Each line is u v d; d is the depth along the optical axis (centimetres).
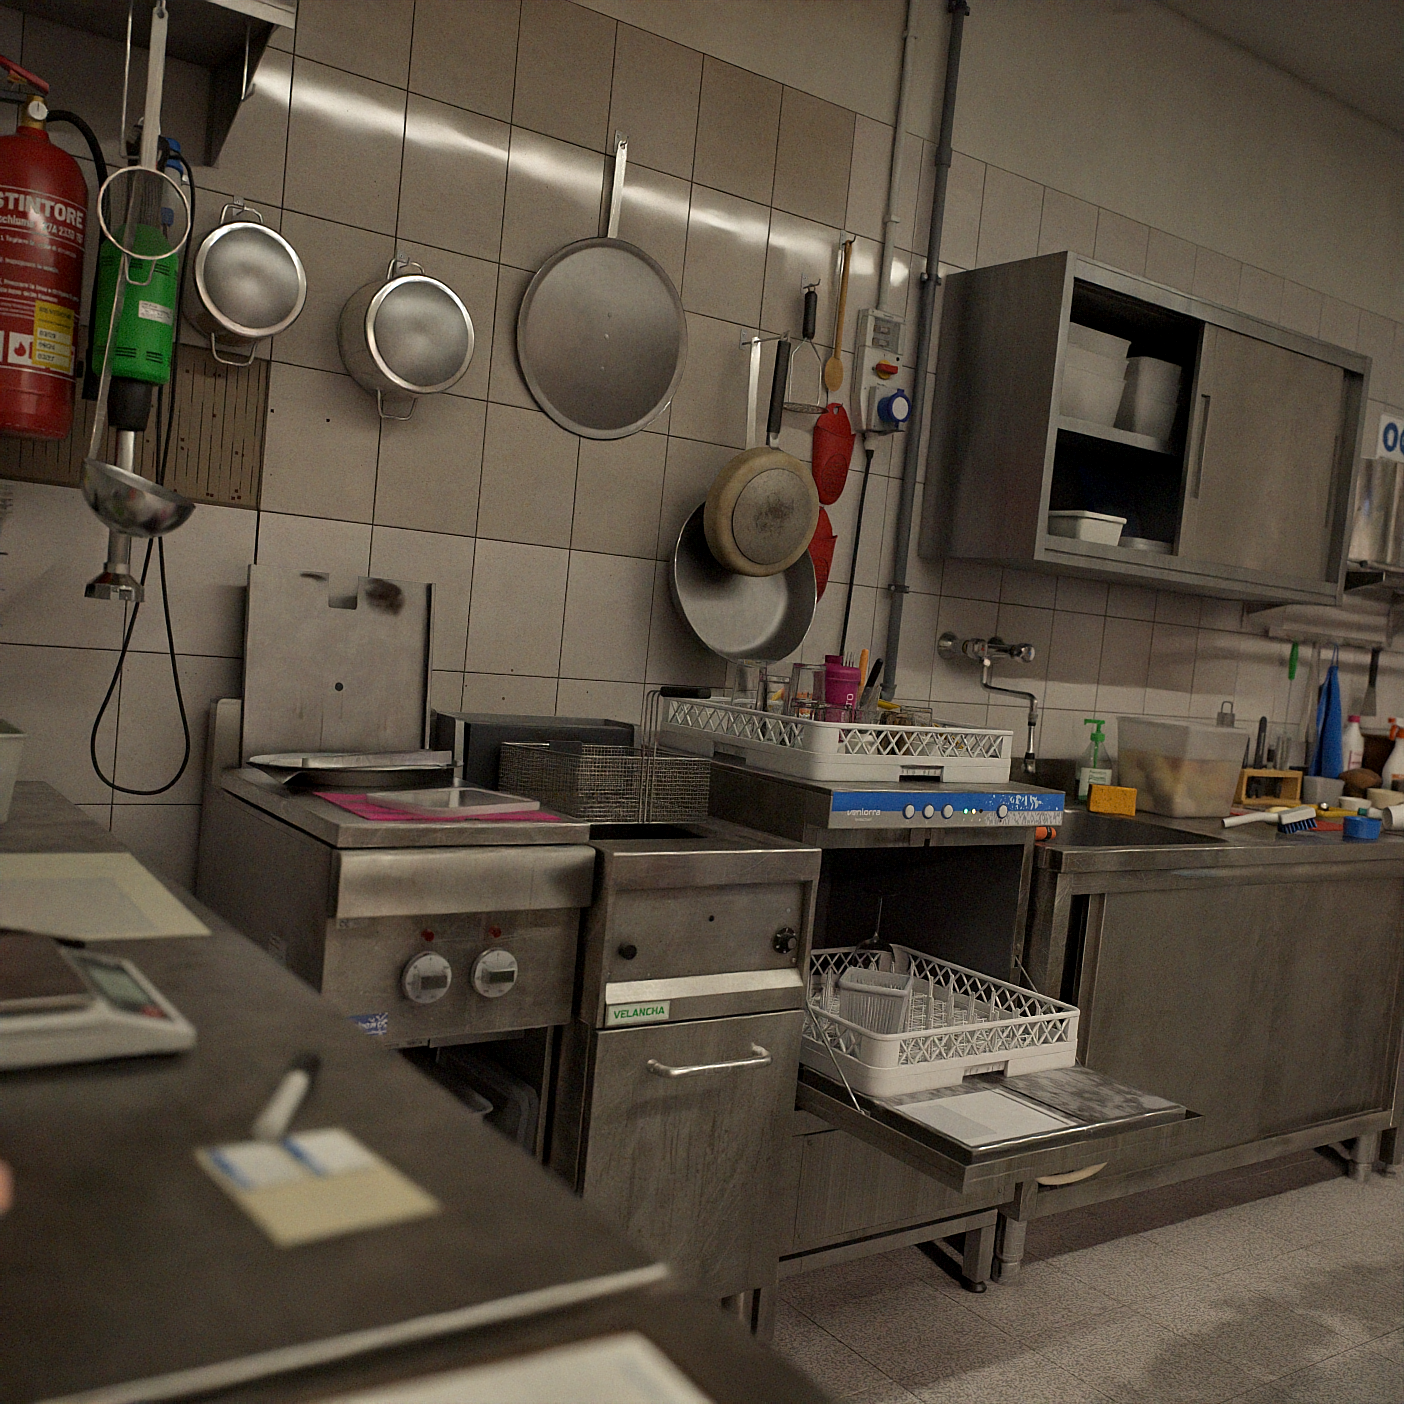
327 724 240.3
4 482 214.5
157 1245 73.3
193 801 236.1
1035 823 255.6
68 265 201.5
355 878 184.3
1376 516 375.8
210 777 230.9
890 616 319.7
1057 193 340.3
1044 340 296.9
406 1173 85.4
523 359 260.8
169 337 204.2
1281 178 391.0
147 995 107.9
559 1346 66.6
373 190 242.9
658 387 278.5
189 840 236.4
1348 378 363.5
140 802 231.2
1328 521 365.4
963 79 318.8
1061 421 306.5
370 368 236.5
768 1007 223.3
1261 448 340.5
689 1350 67.9
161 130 222.1
